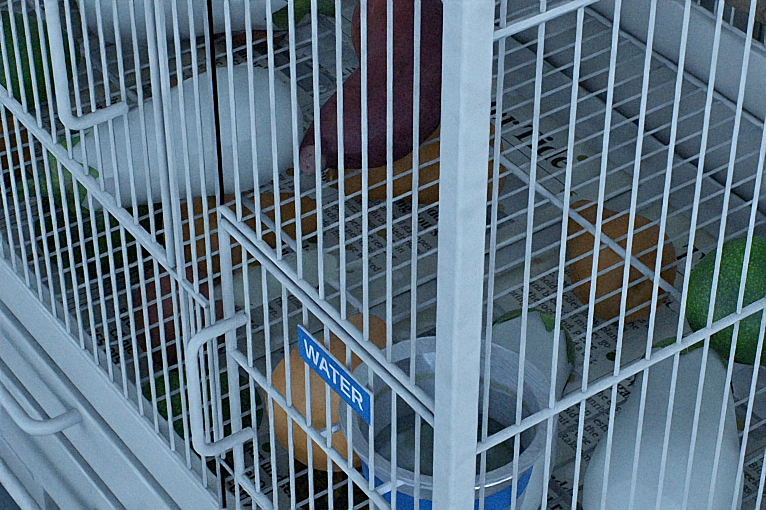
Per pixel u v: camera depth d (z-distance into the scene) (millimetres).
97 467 1048
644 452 900
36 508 1063
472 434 674
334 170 1318
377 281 1256
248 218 1164
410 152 1199
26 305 1047
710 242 1288
